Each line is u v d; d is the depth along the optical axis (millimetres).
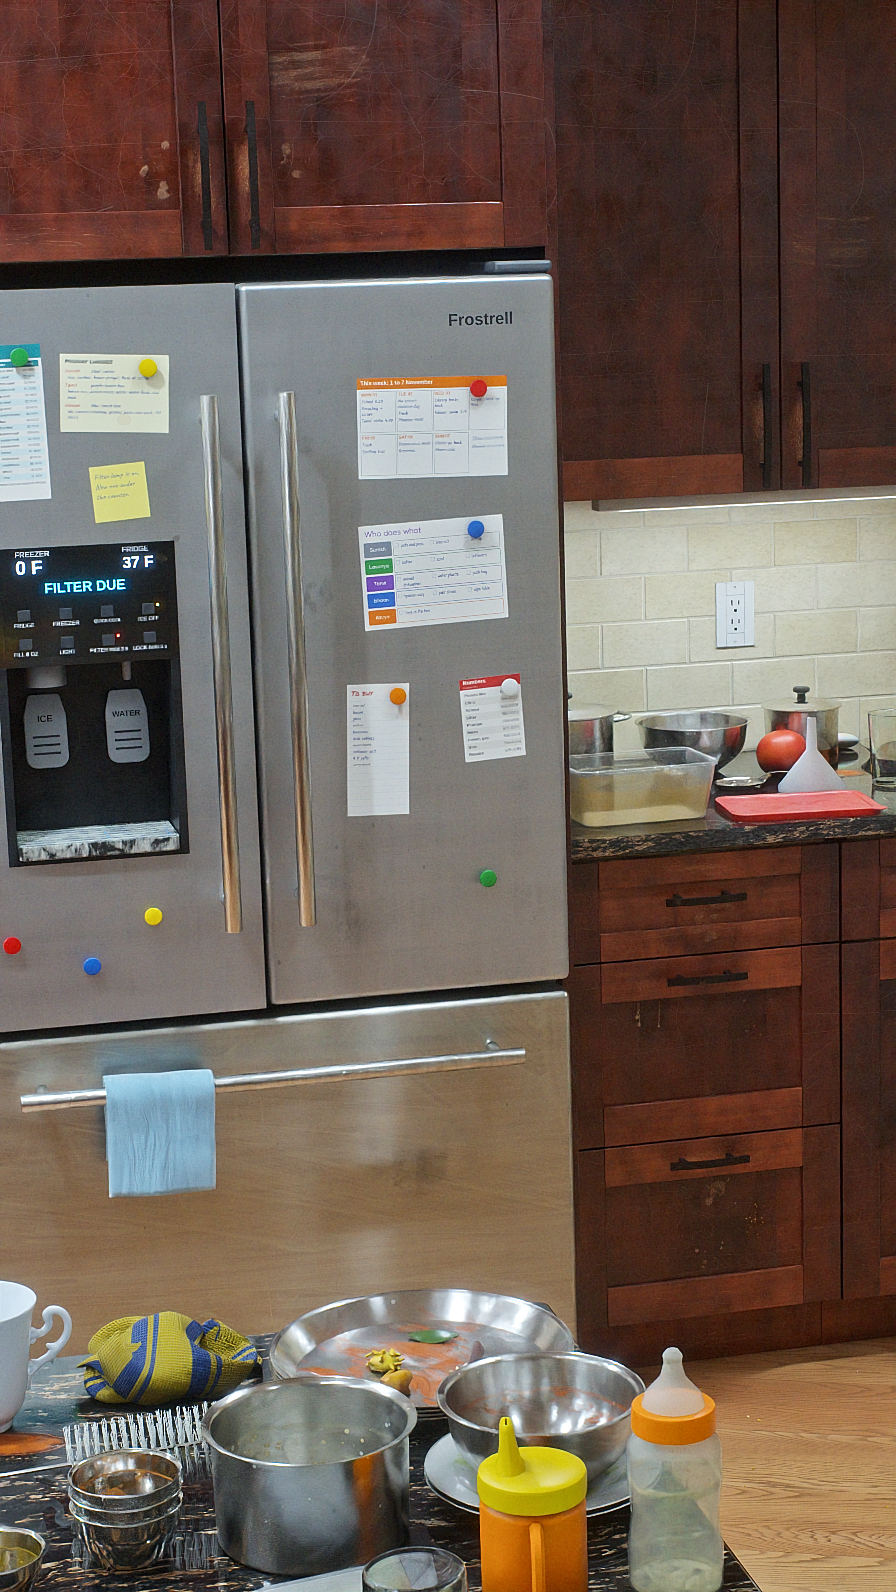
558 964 4058
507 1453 1781
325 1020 3990
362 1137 4034
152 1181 3880
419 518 3892
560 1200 4124
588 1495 1941
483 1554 1795
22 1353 2085
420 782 3960
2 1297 2134
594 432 4395
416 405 3862
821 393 4471
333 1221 4047
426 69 3840
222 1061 3965
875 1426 4238
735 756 4667
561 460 4002
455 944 4015
